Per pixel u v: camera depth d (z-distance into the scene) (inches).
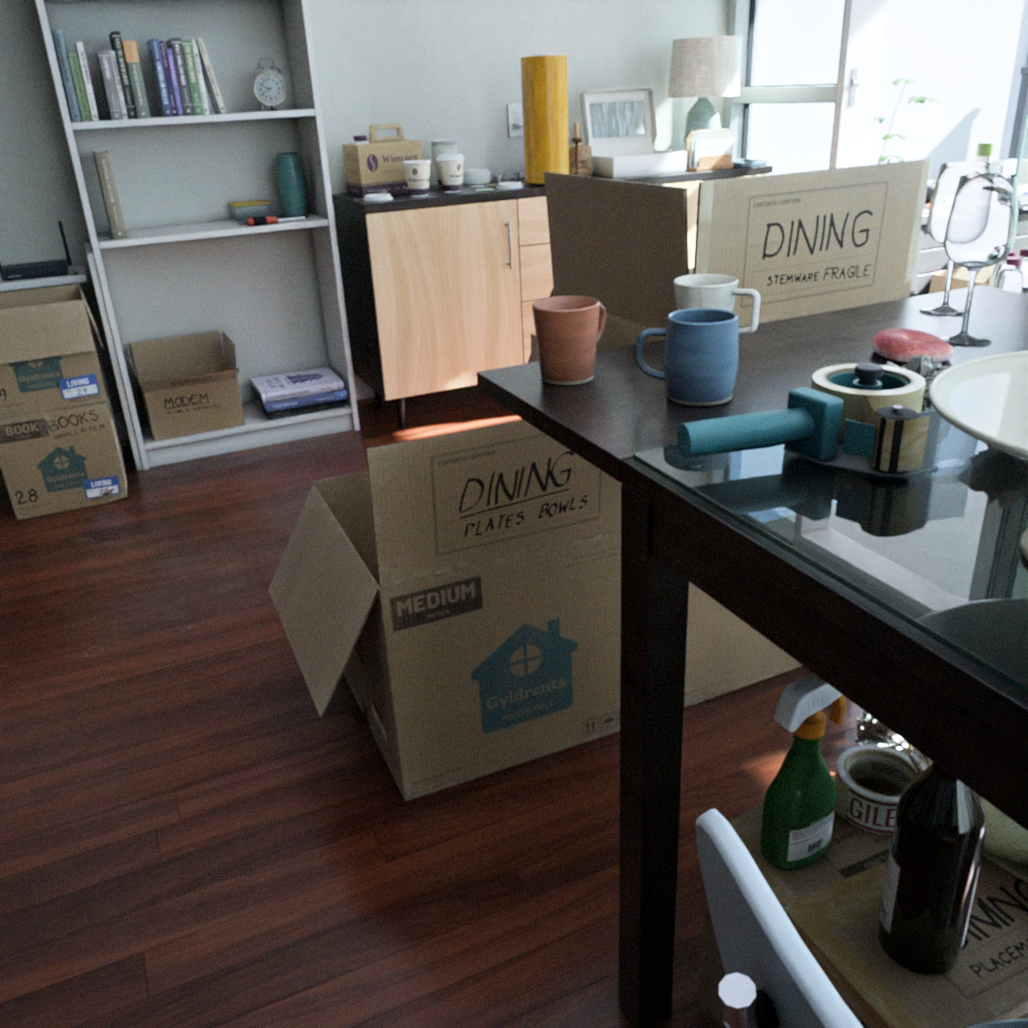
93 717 71.98
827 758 63.81
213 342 127.59
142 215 118.78
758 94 141.63
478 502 55.01
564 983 48.80
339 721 70.09
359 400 141.24
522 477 55.49
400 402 128.61
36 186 114.19
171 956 51.48
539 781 63.04
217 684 75.27
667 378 40.57
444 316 124.48
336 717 70.56
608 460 35.79
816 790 37.77
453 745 61.60
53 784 65.05
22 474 105.58
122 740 69.20
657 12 139.20
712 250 55.37
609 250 62.85
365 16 122.65
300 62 114.44
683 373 39.53
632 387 43.08
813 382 34.77
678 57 134.66
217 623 84.06
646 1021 45.75
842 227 58.99
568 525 58.58
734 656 69.75
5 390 101.75
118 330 122.60
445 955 50.72
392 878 55.86
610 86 140.39
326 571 62.75
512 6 130.06
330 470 117.05
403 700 58.60
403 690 58.31
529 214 124.21
